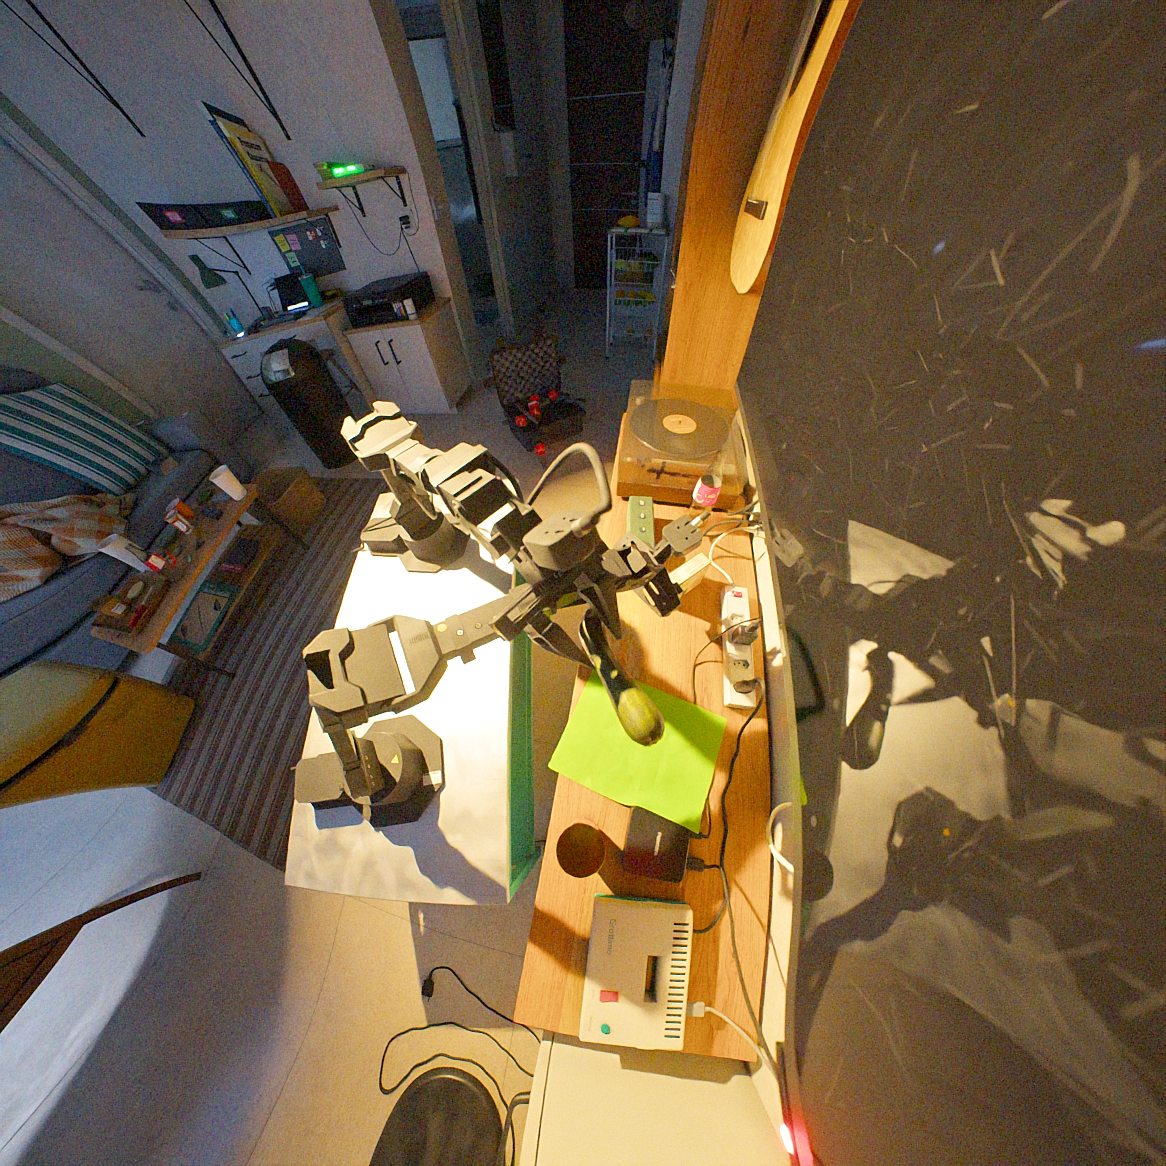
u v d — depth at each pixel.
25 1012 0.685
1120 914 0.061
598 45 1.761
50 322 1.211
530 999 0.385
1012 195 0.094
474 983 0.719
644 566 0.446
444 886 0.494
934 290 0.118
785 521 0.300
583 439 1.851
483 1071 0.601
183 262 1.440
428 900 0.481
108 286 1.312
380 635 0.330
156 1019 0.653
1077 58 0.091
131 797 0.915
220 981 0.678
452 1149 0.530
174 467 1.292
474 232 2.984
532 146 1.980
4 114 1.162
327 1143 0.558
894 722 0.144
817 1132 0.119
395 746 0.538
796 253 0.269
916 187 0.127
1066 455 0.075
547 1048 0.364
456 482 0.308
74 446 1.075
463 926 0.797
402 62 0.922
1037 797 0.073
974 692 0.102
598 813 0.523
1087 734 0.066
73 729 0.829
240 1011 0.651
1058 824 0.068
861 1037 0.106
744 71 0.406
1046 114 0.093
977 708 0.100
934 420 0.130
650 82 1.827
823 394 0.240
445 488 0.306
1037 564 0.081
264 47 0.919
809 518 0.256
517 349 1.595
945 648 0.121
